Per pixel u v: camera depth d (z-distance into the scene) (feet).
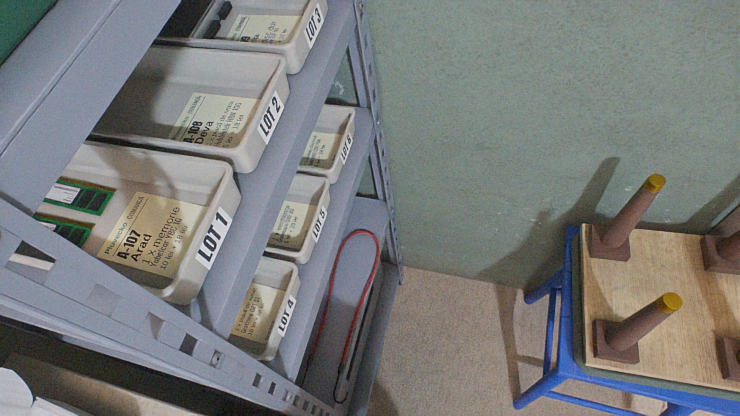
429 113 2.528
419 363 4.093
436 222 3.605
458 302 4.315
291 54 1.536
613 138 2.309
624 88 2.031
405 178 3.173
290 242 2.106
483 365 3.999
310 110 1.561
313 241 2.048
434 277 4.478
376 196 3.509
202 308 1.225
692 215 2.661
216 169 1.300
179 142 1.346
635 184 2.565
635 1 1.688
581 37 1.874
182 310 1.232
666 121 2.125
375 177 3.075
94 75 0.710
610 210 2.839
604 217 2.921
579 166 2.564
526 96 2.228
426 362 4.087
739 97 1.912
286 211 2.196
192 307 1.232
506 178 2.850
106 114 1.671
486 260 3.952
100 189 1.473
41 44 0.693
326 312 2.932
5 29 0.671
